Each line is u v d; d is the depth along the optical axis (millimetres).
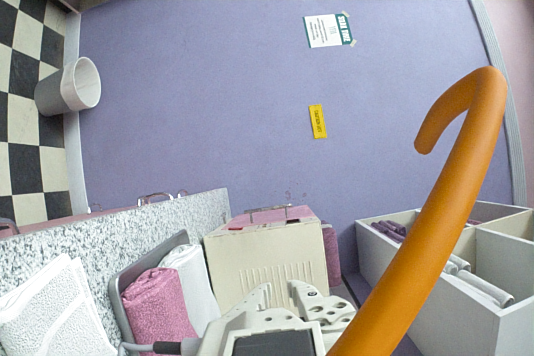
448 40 1414
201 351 113
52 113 1331
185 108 1494
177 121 1498
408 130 1445
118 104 1511
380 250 1054
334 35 1446
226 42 1475
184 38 1484
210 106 1488
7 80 1039
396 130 1448
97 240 392
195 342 127
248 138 1484
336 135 1464
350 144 1462
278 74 1468
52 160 1397
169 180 1508
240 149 1487
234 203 1496
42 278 240
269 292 195
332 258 1039
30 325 196
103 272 390
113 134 1517
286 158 1478
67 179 1520
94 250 379
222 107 1485
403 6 1422
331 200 1474
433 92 1431
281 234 872
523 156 1409
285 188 1482
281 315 123
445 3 1405
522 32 1376
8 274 214
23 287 222
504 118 1395
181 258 587
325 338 103
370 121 1453
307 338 87
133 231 507
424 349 665
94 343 295
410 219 1419
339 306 127
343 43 1446
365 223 1431
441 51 1420
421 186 1450
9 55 1033
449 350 523
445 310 554
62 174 1477
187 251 607
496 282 751
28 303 208
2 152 1017
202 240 929
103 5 1501
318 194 1476
